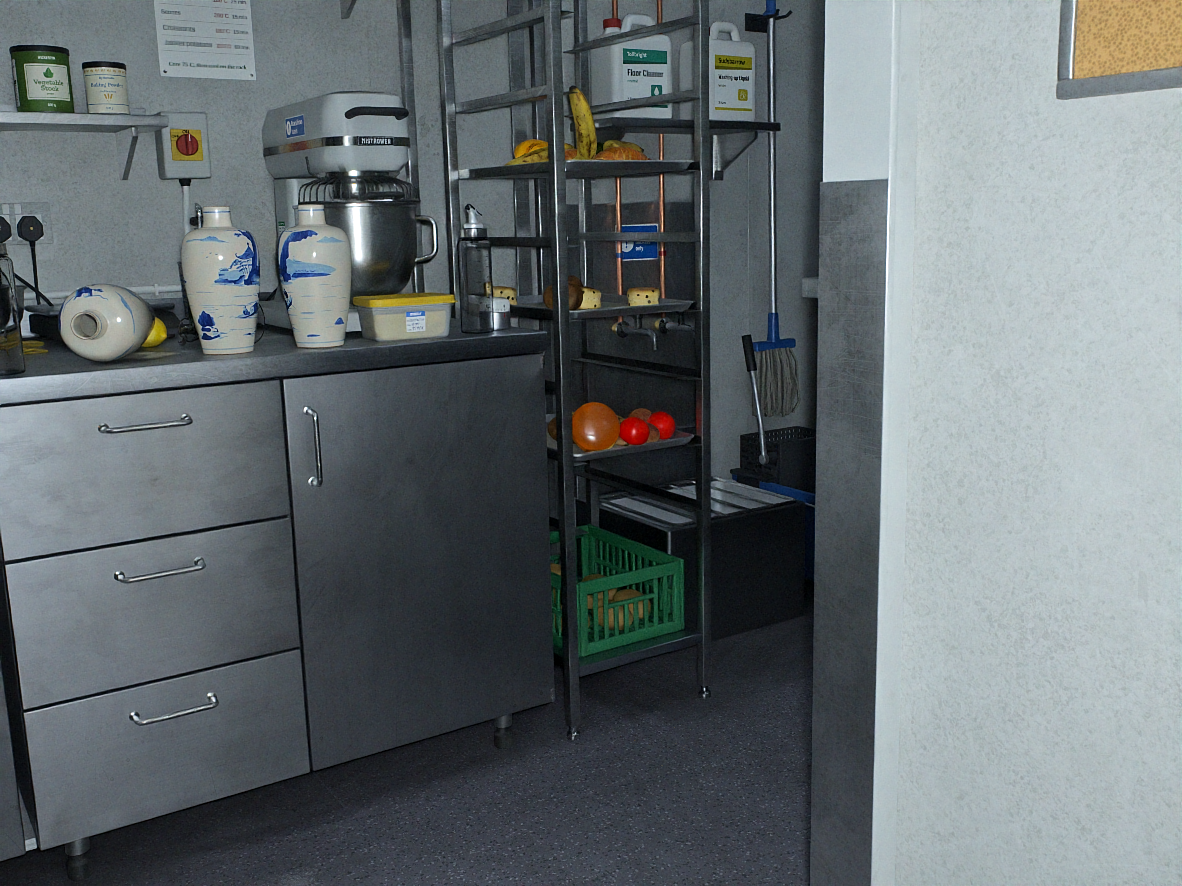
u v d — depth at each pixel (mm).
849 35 1126
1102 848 1051
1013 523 1088
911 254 1145
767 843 2070
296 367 1976
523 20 2333
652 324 3338
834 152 1162
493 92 2953
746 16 3356
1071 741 1064
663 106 2995
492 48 2933
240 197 2640
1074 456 1024
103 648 1877
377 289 2259
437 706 2244
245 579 1992
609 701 2688
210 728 1997
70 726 1867
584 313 2361
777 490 3334
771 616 3149
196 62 2542
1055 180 1006
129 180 2504
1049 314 1027
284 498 2010
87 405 1809
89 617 1858
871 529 1182
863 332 1157
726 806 2202
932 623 1187
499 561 2274
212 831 2155
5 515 1767
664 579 2623
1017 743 1116
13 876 2021
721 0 3308
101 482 1837
